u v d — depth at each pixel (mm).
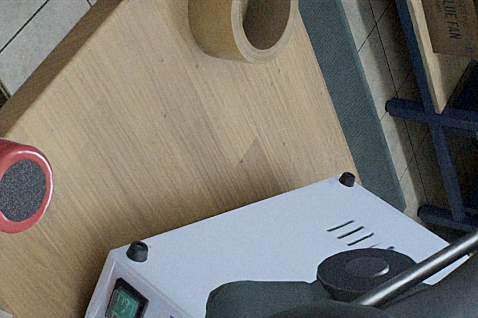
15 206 387
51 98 686
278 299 147
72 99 704
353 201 931
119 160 761
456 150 3513
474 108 2901
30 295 706
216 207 885
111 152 751
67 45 712
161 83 786
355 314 88
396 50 2943
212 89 845
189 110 824
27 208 393
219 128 865
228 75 861
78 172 725
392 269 150
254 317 145
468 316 93
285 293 147
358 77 2764
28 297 705
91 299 730
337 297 146
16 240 684
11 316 672
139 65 759
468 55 2623
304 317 88
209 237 773
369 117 2867
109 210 763
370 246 895
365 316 88
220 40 790
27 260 697
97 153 738
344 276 149
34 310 713
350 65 2711
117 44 733
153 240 739
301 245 814
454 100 3406
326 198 916
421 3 2574
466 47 2604
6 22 1658
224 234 786
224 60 851
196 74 822
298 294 147
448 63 2803
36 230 699
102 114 734
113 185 761
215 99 852
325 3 2533
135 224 793
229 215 818
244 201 922
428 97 2795
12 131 662
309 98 985
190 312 669
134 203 787
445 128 2897
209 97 844
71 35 720
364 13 2727
